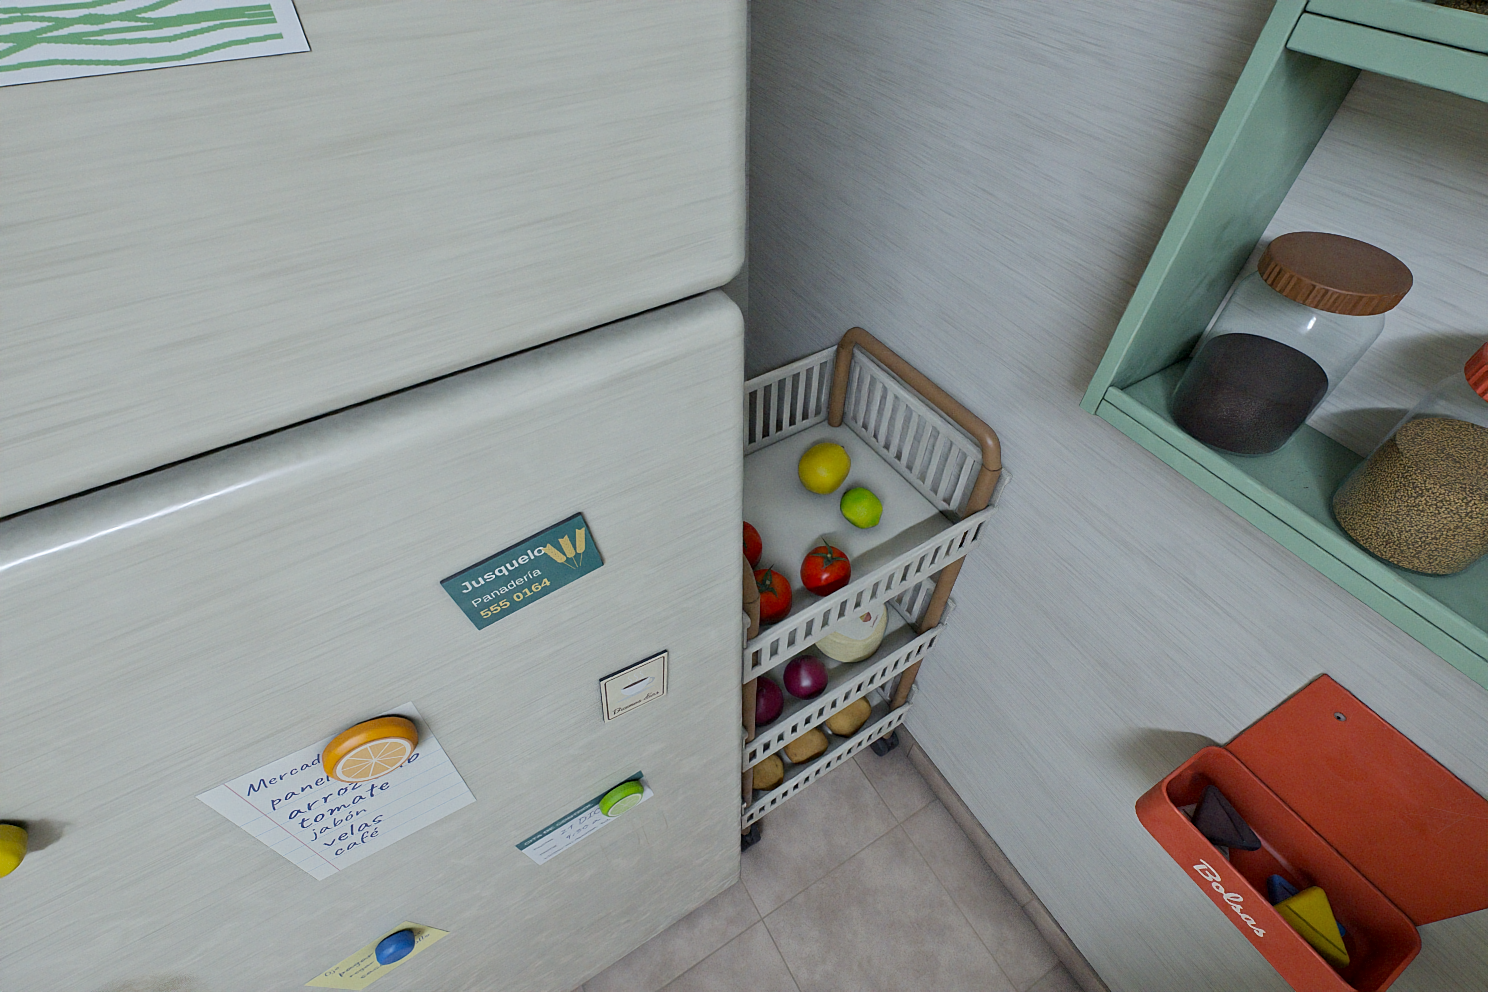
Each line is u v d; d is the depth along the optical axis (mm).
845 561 802
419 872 525
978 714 1078
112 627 261
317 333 229
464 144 215
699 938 1160
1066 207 612
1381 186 423
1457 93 305
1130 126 538
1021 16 581
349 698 355
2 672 250
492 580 348
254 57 177
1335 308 396
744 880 1218
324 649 324
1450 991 583
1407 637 507
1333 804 605
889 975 1124
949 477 867
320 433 265
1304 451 487
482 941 697
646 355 310
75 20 157
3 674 251
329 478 267
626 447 339
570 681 456
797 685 989
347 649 332
